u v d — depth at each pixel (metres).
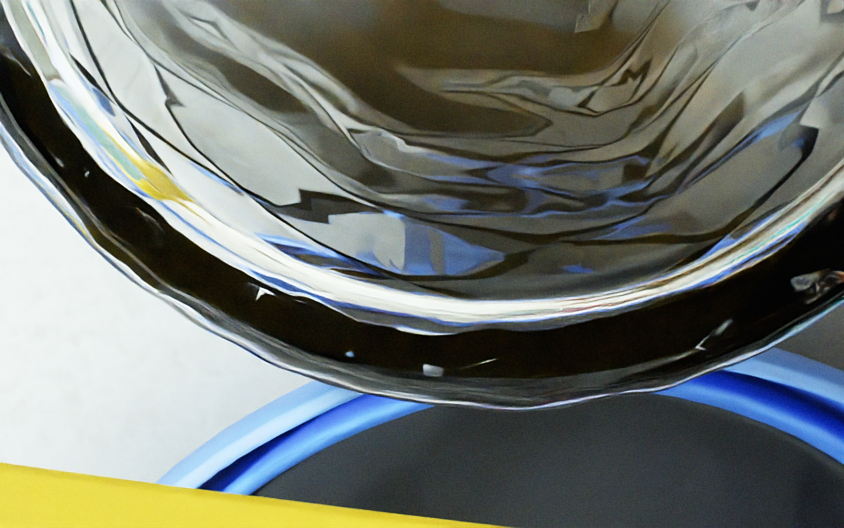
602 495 0.316
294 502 0.097
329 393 0.280
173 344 0.313
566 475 0.315
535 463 0.315
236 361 0.314
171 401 0.315
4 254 0.310
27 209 0.309
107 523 0.093
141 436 0.316
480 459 0.315
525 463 0.315
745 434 0.315
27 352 0.313
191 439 0.316
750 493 0.317
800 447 0.316
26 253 0.310
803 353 0.316
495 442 0.314
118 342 0.313
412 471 0.315
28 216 0.309
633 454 0.315
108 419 0.315
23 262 0.310
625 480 0.316
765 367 0.281
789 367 0.282
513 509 0.316
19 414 0.315
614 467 0.315
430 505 0.316
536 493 0.315
